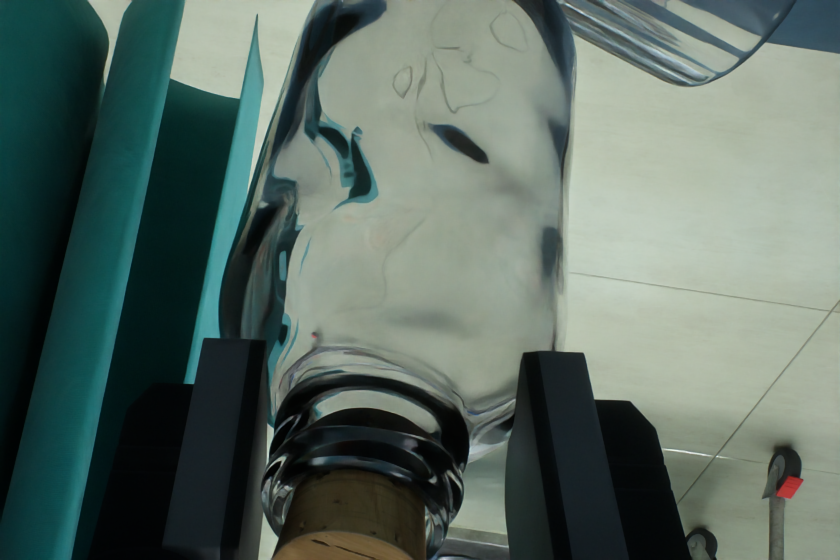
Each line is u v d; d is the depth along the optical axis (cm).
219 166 120.7
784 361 225.4
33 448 95.7
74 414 93.9
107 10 166.7
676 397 242.3
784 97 165.8
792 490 251.7
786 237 192.8
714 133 173.7
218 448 14.1
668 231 195.1
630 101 170.1
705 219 191.2
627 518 14.1
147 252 115.2
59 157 109.6
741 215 189.3
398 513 13.9
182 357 113.4
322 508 13.8
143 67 106.6
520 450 15.7
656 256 201.4
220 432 14.3
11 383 103.5
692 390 239.0
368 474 14.2
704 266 202.3
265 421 16.4
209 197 119.4
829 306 208.1
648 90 167.7
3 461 108.6
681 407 245.6
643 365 232.9
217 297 107.7
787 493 252.1
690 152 177.9
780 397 237.3
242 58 171.8
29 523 91.8
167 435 14.9
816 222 188.6
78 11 112.6
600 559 13.0
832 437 249.1
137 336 112.3
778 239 193.5
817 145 173.3
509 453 16.7
